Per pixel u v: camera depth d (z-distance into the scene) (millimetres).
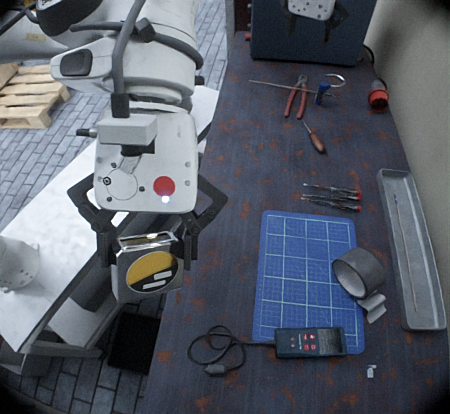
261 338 476
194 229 263
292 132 772
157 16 194
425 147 708
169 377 445
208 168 706
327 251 565
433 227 644
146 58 199
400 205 621
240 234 596
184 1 208
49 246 804
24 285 731
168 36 197
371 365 427
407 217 602
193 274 549
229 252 574
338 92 876
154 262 267
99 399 1041
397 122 883
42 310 694
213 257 568
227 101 860
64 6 197
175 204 247
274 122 797
